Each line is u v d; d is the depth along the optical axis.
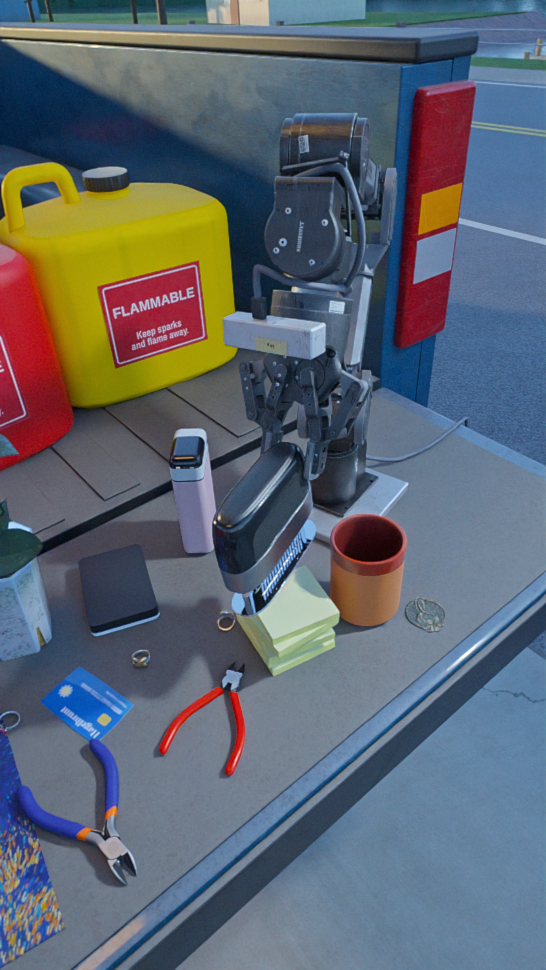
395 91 0.896
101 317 1.022
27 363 0.930
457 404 2.697
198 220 1.036
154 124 1.388
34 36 1.682
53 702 0.656
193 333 1.131
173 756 0.606
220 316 1.152
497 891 1.263
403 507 0.877
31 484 0.952
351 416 0.591
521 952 1.183
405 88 0.892
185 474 0.735
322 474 0.830
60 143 1.783
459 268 3.940
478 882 1.277
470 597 0.746
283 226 0.500
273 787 0.579
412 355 1.198
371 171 0.690
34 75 1.732
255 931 1.226
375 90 0.920
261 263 1.300
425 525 0.846
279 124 1.097
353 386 0.573
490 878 1.281
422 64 0.892
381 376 1.168
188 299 1.092
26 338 0.914
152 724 0.633
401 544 0.685
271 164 1.154
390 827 1.366
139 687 0.667
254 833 0.552
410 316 1.107
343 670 0.674
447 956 1.182
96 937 0.492
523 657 1.690
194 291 1.091
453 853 1.321
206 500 0.766
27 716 0.646
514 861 1.304
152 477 0.959
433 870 1.297
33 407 0.966
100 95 1.511
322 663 0.682
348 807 0.619
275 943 1.209
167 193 1.052
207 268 1.087
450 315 3.403
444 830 1.357
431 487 0.908
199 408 1.104
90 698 0.658
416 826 1.365
